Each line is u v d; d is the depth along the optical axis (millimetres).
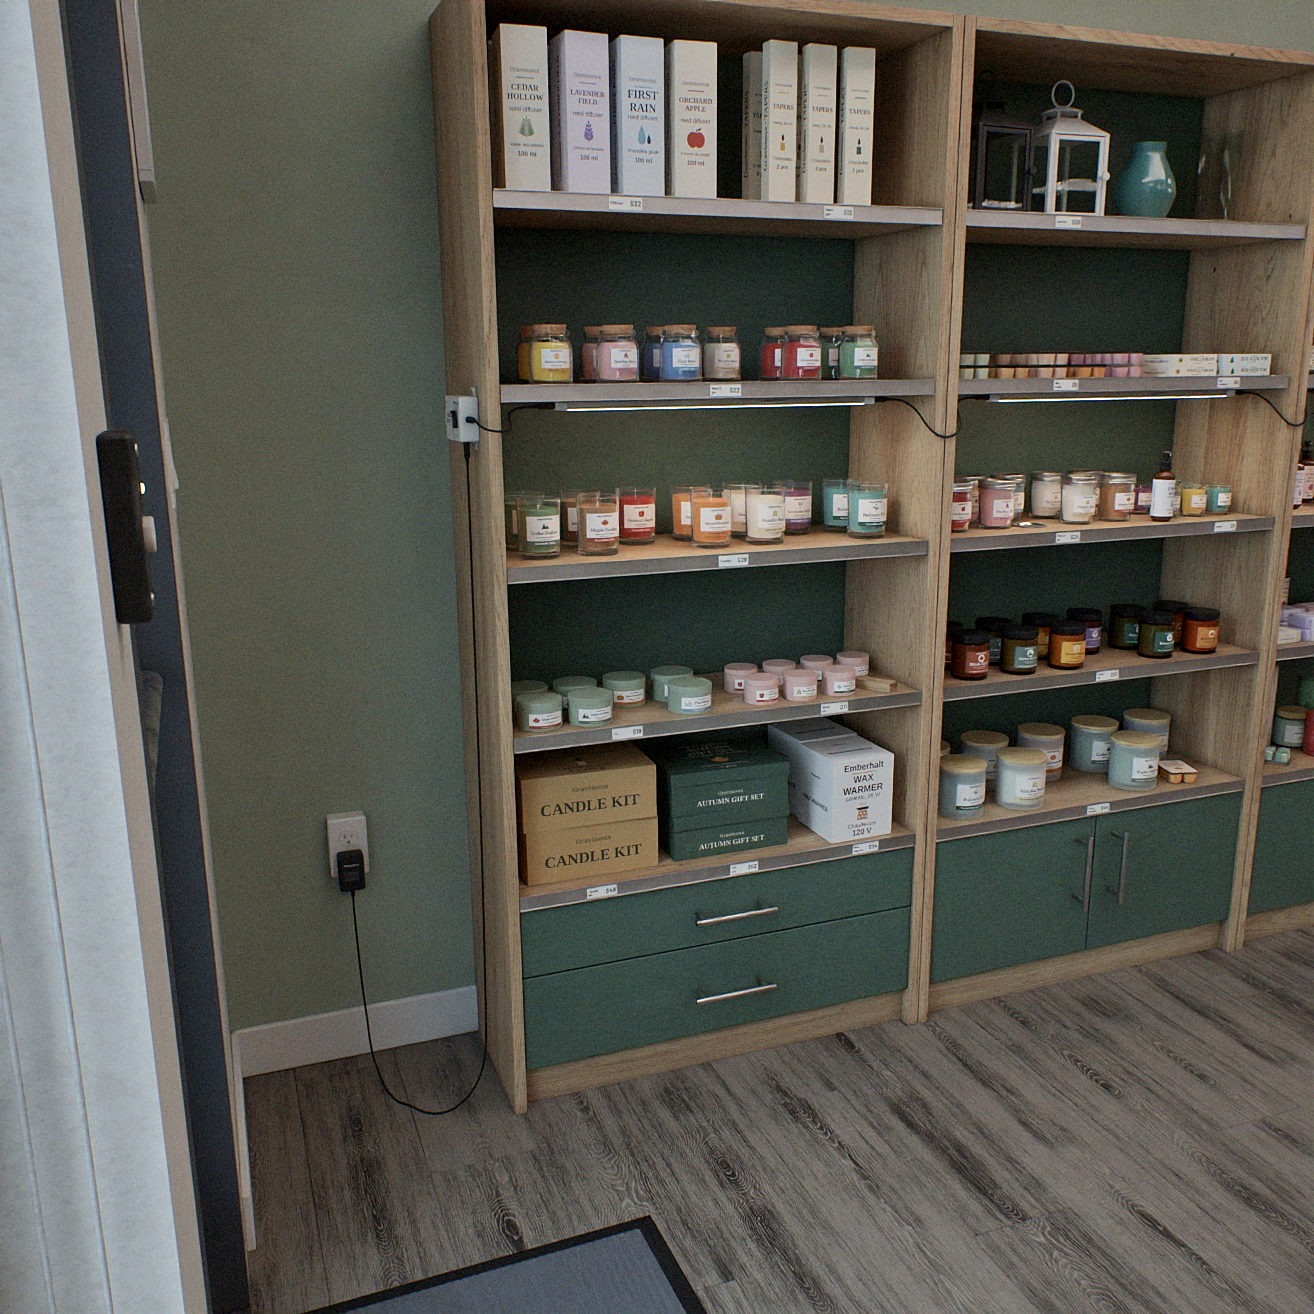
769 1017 2356
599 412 2281
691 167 1976
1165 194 2372
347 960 2350
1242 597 2639
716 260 2299
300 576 2161
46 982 461
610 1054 2270
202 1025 1631
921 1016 2485
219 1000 1673
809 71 2038
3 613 428
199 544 2088
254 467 2093
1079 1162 2051
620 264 2234
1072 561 2757
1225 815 2685
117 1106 481
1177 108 2595
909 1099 2230
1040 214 2182
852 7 1967
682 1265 1823
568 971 2174
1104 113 2533
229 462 2077
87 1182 483
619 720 2143
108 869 460
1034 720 2818
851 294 2415
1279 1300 1746
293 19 1966
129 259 1402
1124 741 2600
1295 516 2563
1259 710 2643
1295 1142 2099
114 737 450
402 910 2369
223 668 2148
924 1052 2382
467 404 1941
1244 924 2774
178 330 2004
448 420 2025
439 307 2146
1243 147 2529
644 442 2326
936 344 2166
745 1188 1993
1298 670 3092
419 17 2032
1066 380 2279
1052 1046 2399
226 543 2104
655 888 2197
